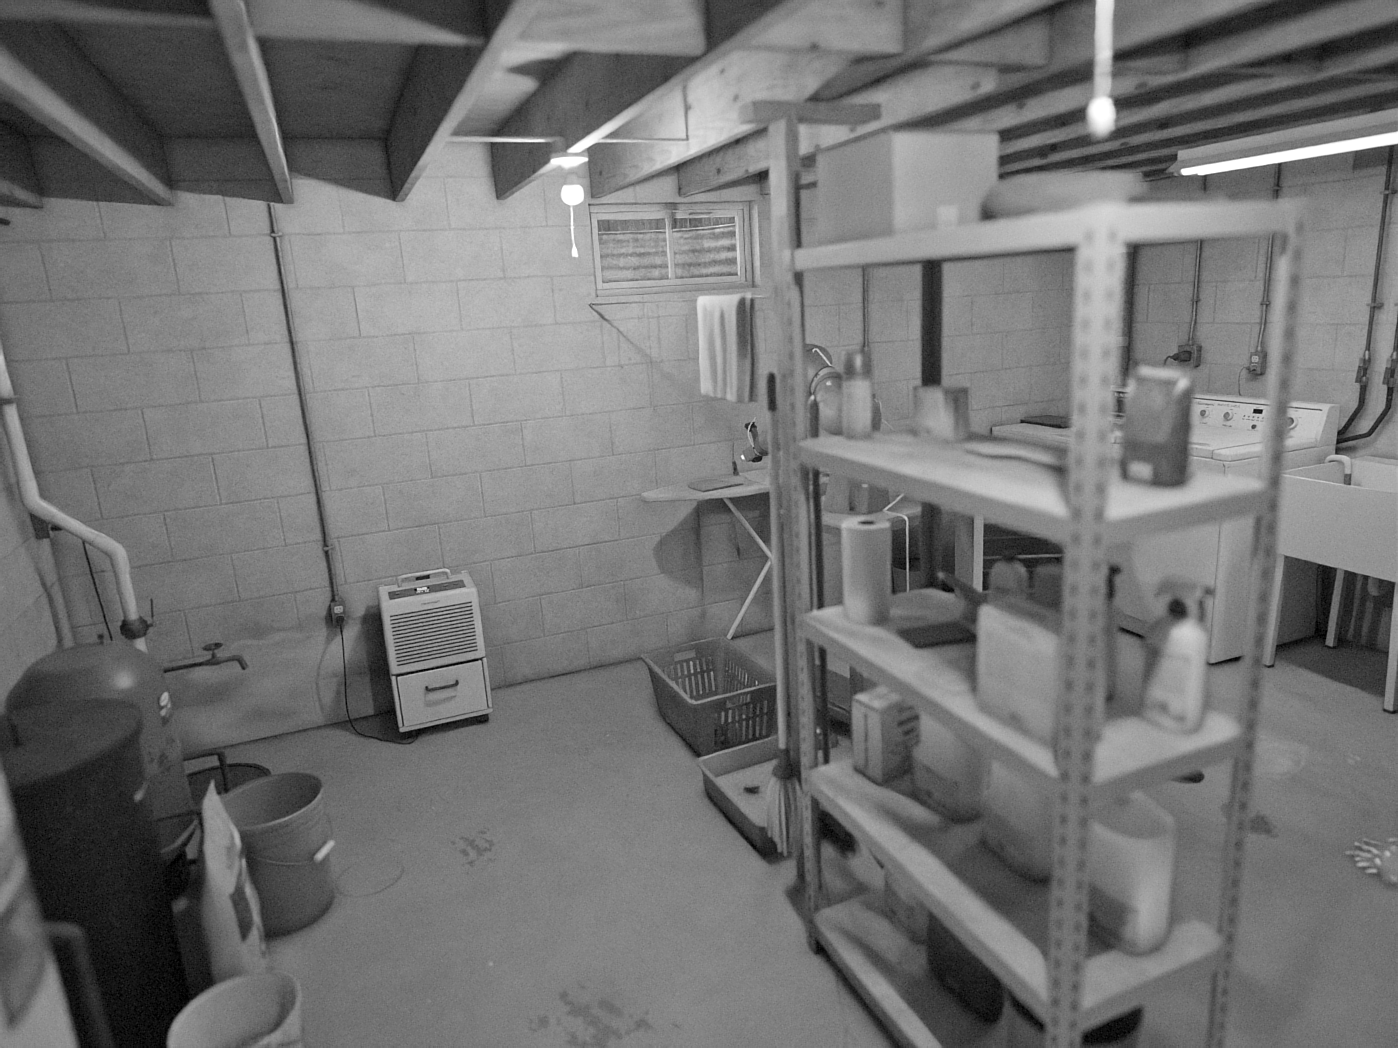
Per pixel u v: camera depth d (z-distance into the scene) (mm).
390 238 3600
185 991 2267
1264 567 1435
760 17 1465
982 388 4868
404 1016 2254
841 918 2362
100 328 3291
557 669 4254
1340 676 3769
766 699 3447
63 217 3183
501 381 3882
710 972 2338
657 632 4416
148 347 3361
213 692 3693
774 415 2289
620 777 3317
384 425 3736
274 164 2548
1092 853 1632
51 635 3227
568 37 1569
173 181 3285
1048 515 1341
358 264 3575
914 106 2402
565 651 4250
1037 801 1771
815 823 2335
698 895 2640
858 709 2214
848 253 1740
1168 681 1514
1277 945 2313
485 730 3749
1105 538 1288
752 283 4325
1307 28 1838
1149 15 1715
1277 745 3264
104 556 3444
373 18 1450
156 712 2651
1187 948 1613
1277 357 1350
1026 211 1608
